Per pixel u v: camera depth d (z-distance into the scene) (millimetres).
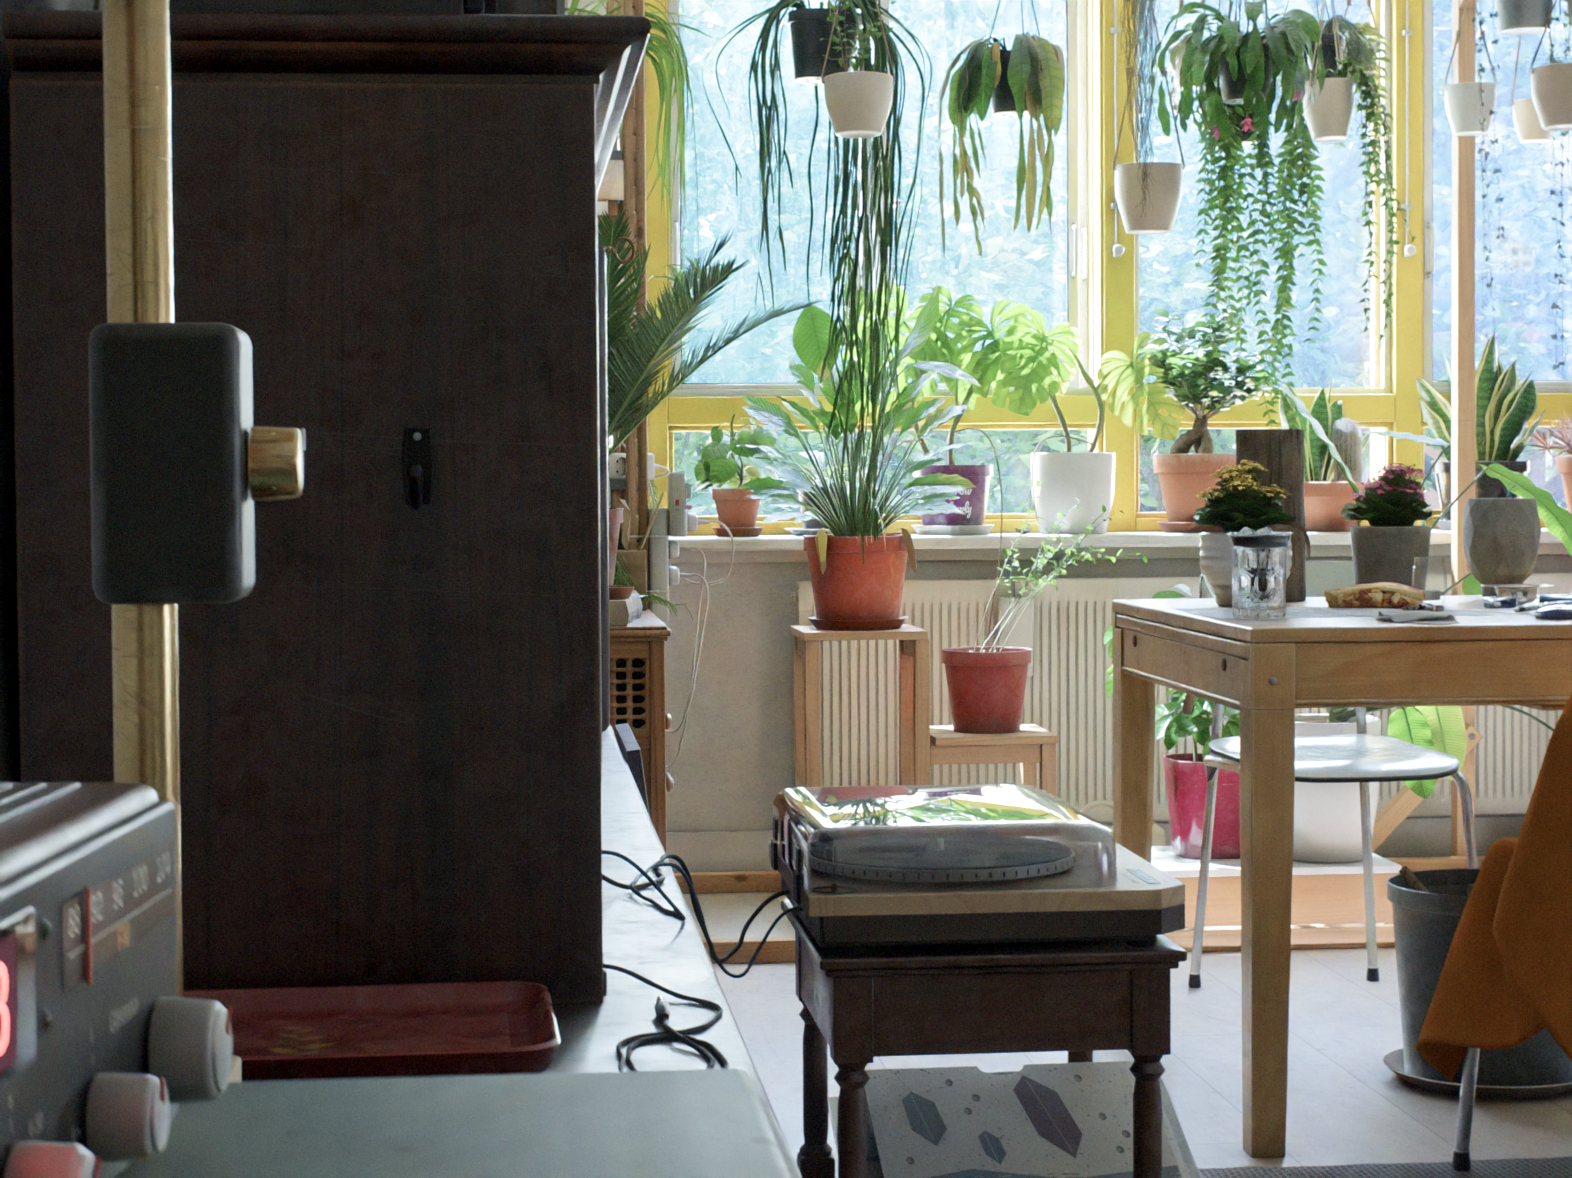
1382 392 7013
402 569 2010
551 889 2028
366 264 2000
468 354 2010
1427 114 6984
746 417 6825
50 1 2259
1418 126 6965
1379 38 6792
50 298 1979
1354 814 5874
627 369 4966
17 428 1980
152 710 903
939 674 6719
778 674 6806
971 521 6686
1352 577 5211
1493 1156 3938
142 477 886
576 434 2019
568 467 2019
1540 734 6866
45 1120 547
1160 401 6811
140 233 897
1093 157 6996
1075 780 6758
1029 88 5671
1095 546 6652
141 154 896
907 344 6091
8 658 2038
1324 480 6901
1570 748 3411
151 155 898
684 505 5509
